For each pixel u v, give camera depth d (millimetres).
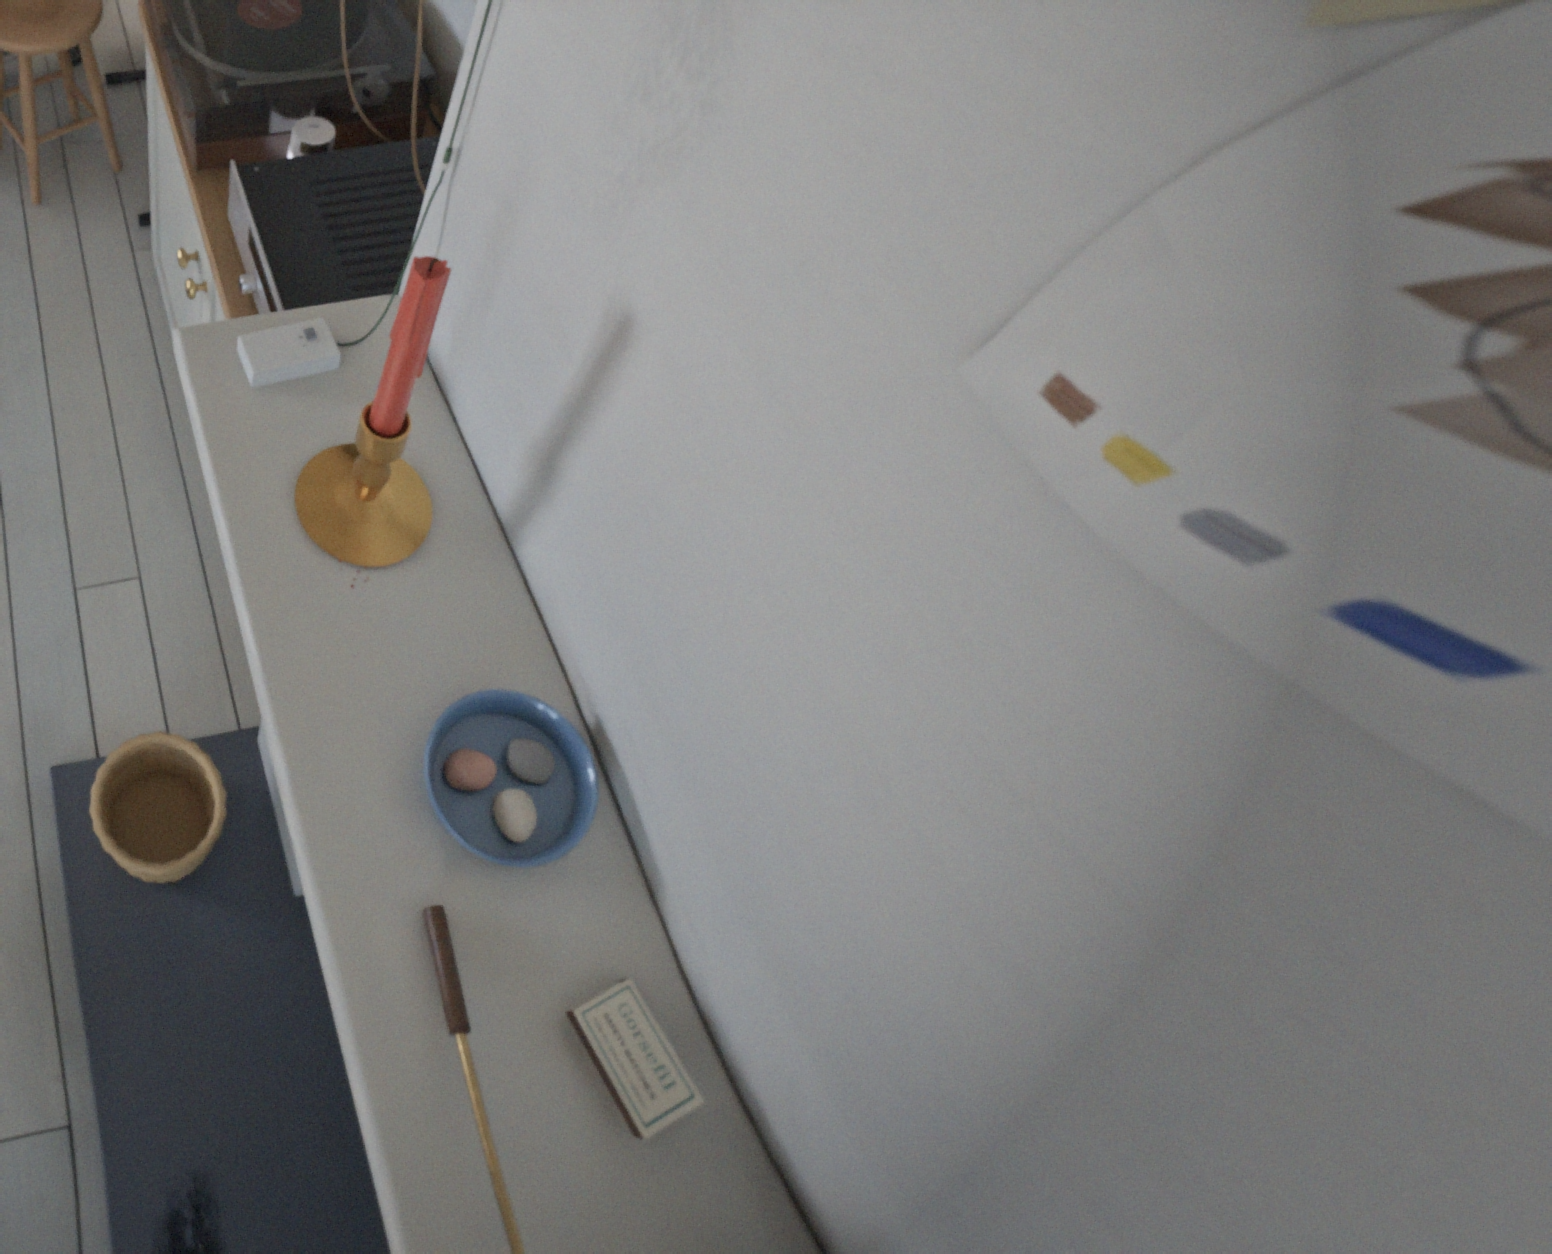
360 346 800
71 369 2188
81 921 1509
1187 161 246
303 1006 1430
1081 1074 335
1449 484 231
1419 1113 279
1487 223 220
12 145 2644
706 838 496
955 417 318
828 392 379
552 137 559
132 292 2323
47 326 2263
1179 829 285
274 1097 1355
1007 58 281
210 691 1757
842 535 380
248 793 1625
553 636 652
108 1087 1365
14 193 2532
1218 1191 320
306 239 1247
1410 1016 271
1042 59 272
